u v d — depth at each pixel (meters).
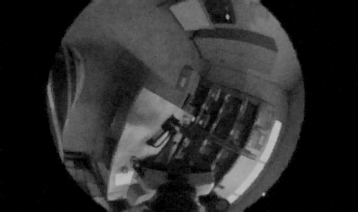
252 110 1.633
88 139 0.736
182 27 1.316
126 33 0.762
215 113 1.968
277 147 0.869
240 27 0.932
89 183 0.301
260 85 1.644
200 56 2.066
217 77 2.421
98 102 0.806
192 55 1.821
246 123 1.630
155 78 1.350
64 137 0.386
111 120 0.842
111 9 0.432
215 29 1.282
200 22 0.991
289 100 0.933
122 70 0.932
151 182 0.093
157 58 1.243
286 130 0.796
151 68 1.234
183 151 1.783
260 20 0.485
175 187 0.075
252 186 0.794
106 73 0.790
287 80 0.846
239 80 2.034
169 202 0.052
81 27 0.284
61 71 0.123
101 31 0.523
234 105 1.796
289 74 0.690
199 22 0.999
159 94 1.522
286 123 0.882
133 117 0.383
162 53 1.270
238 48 1.092
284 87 1.071
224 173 1.288
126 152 0.399
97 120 0.833
